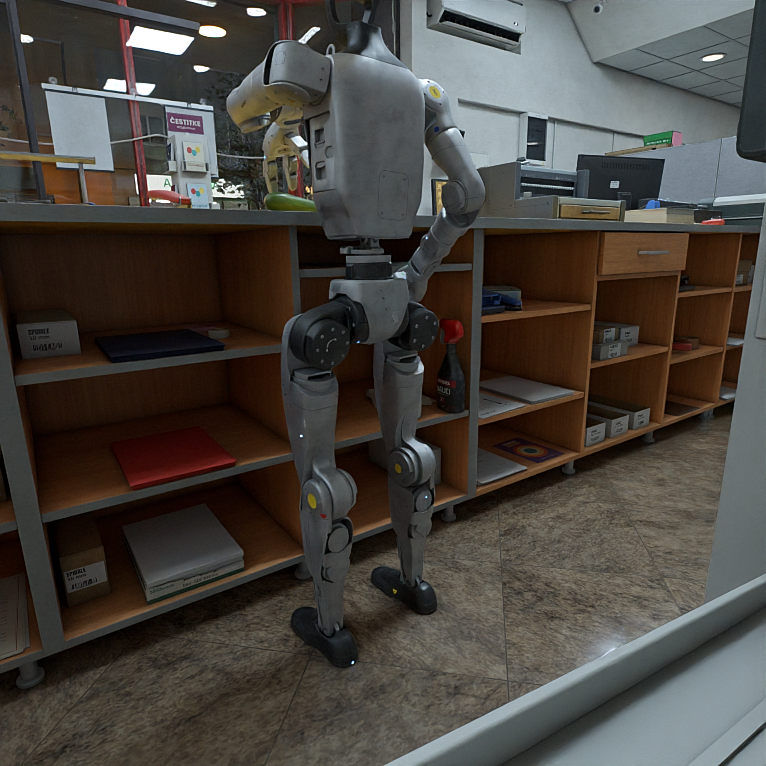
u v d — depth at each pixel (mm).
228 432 1369
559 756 132
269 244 1206
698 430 2374
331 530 994
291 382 959
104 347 1067
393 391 1115
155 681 1024
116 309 1413
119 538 1375
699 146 4124
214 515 1379
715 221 2249
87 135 3058
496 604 1232
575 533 1533
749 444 304
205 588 1164
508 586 1297
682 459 2053
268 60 858
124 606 1108
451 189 978
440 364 1605
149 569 1146
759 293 288
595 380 2424
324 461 1022
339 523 1023
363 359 1901
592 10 4742
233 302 1474
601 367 2388
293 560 1275
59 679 1033
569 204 1757
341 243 1760
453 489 1627
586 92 5216
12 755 876
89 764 858
